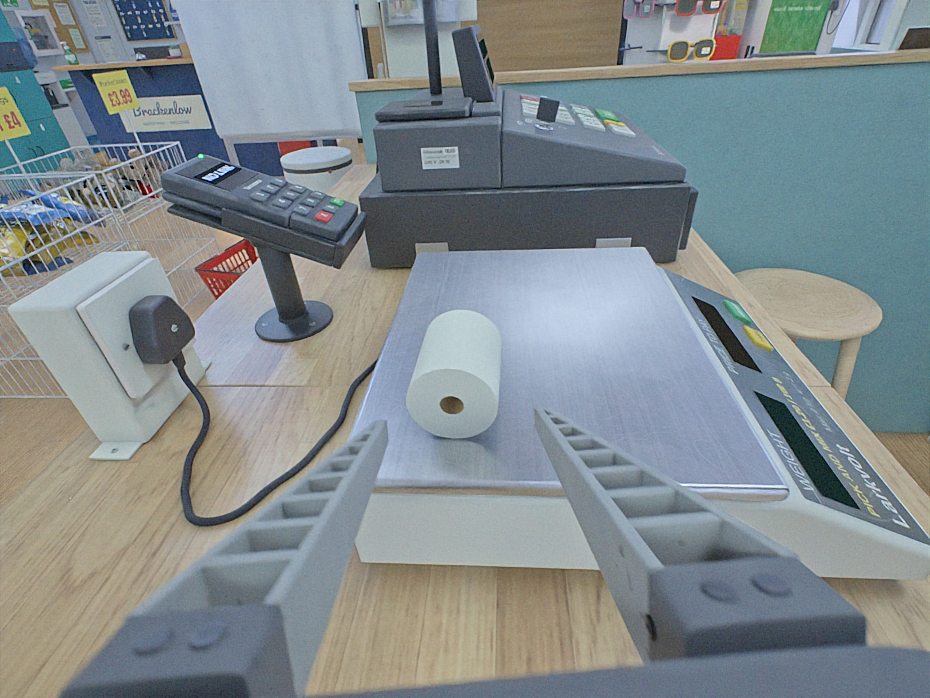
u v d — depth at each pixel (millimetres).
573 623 268
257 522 97
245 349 519
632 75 1035
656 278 399
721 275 602
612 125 699
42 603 294
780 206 1183
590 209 597
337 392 449
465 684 51
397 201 607
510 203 599
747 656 52
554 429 144
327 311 567
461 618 274
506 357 318
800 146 1102
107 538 330
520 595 283
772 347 394
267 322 551
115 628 279
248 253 2817
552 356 316
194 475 374
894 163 1110
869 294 1304
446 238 632
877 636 255
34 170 4750
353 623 275
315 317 554
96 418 390
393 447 256
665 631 65
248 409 436
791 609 60
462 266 438
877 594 273
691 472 231
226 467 379
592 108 857
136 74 4023
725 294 562
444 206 607
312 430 409
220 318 579
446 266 440
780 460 258
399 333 349
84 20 5735
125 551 321
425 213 614
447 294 395
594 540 101
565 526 254
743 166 1135
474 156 579
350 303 593
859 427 378
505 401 281
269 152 4324
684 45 1150
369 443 146
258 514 101
